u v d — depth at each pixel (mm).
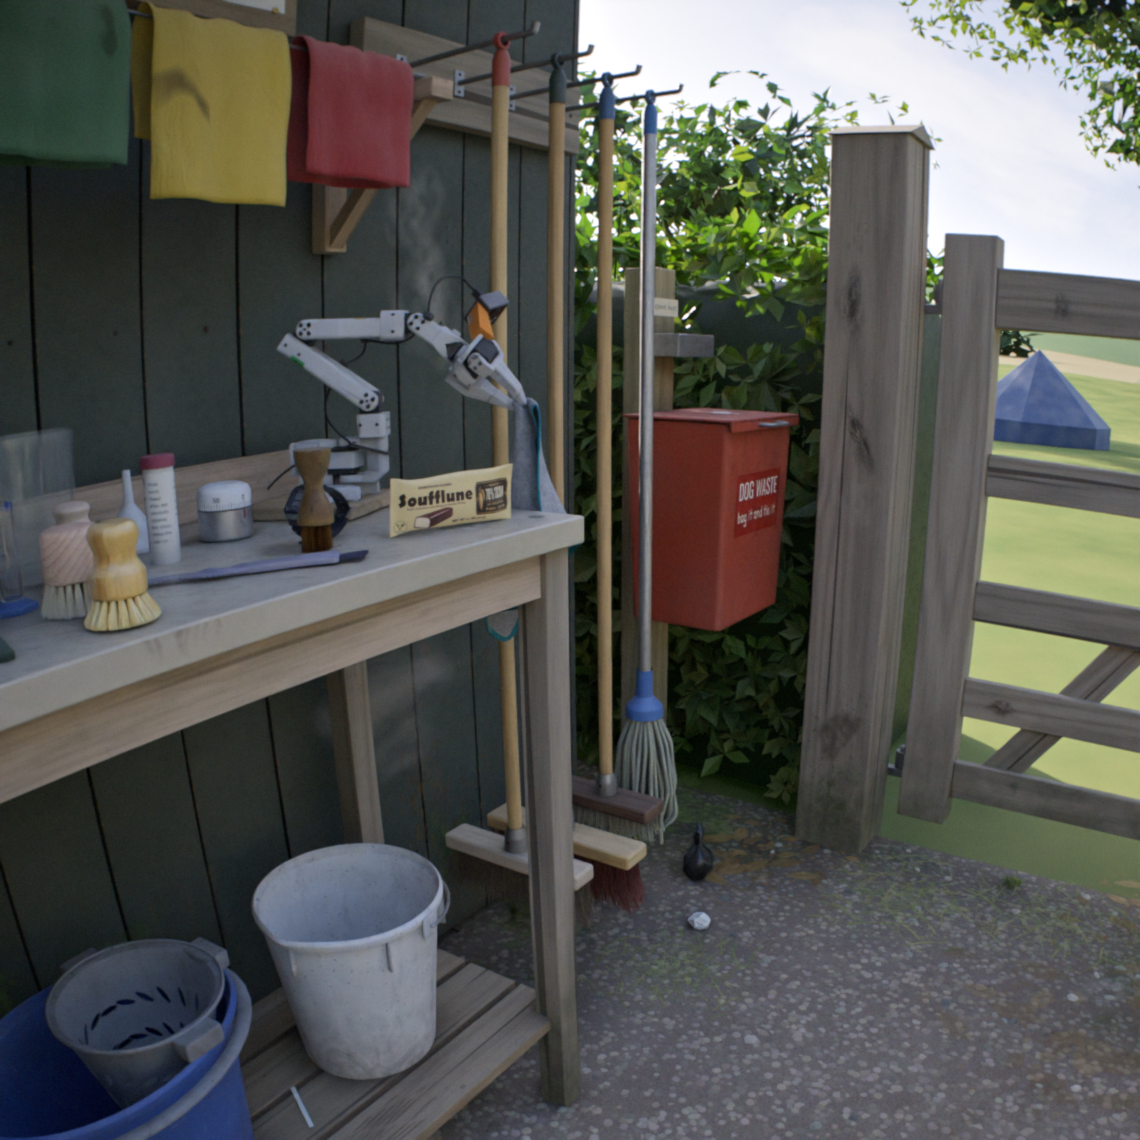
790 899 1974
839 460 1896
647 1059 1511
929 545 1947
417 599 942
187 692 726
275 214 1139
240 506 984
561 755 1209
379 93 976
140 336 1021
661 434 1810
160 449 1090
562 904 1280
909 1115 1387
